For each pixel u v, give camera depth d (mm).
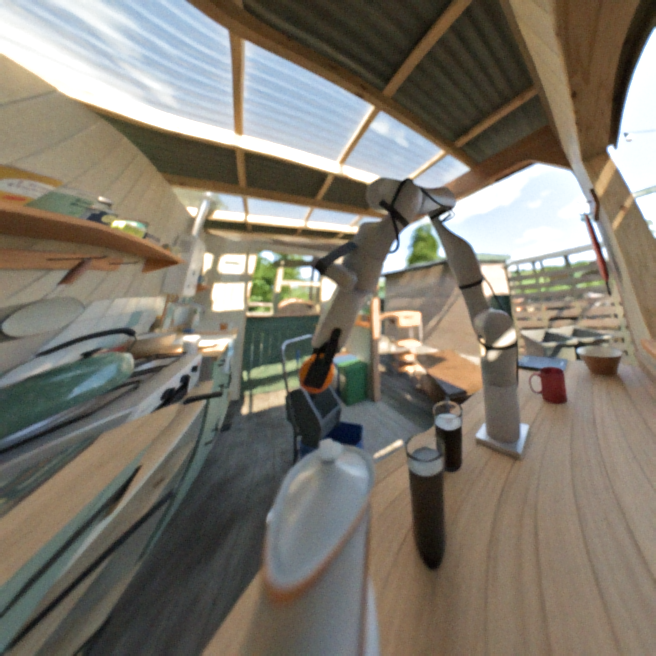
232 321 1924
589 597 183
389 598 175
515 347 412
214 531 730
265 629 93
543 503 228
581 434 326
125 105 614
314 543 102
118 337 831
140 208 816
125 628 641
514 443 324
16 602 329
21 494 313
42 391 419
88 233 517
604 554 201
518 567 187
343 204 2126
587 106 384
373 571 185
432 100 985
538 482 252
